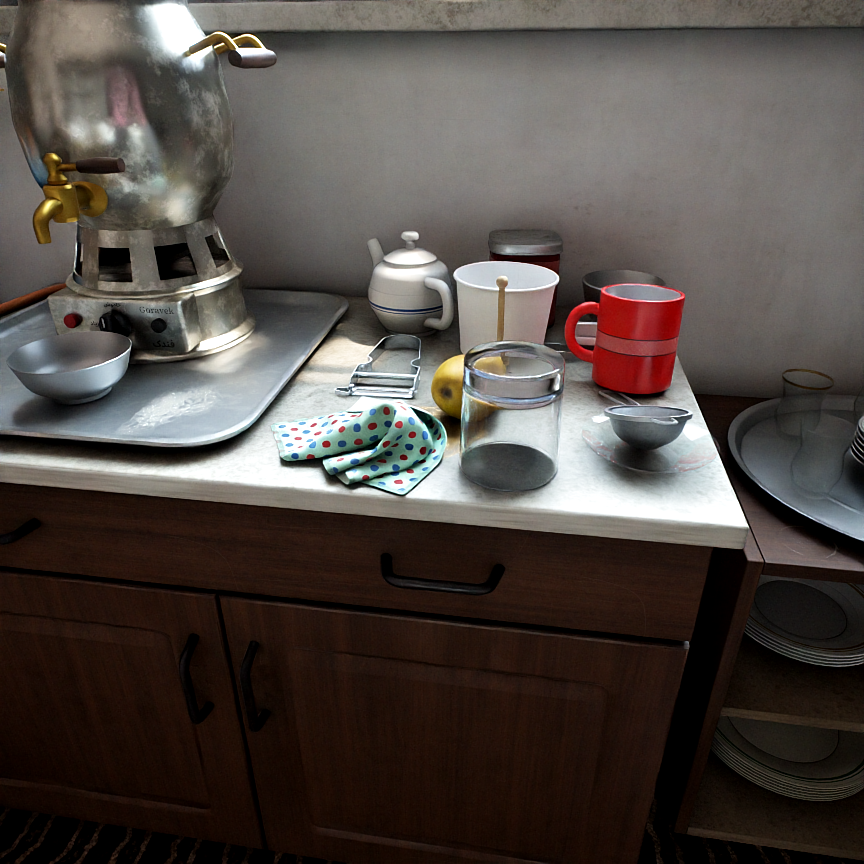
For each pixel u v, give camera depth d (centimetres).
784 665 81.3
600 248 93.0
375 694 69.4
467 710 68.4
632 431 56.2
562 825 74.5
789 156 84.3
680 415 58.9
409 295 80.3
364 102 89.0
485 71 85.2
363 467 55.5
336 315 86.8
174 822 86.2
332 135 91.5
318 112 90.4
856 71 79.2
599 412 66.6
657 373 67.9
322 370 75.7
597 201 90.2
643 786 69.5
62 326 76.3
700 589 57.1
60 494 63.3
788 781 85.4
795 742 92.1
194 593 66.8
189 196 72.3
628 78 83.1
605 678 63.4
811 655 78.8
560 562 58.0
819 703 76.5
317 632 66.5
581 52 82.6
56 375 63.2
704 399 96.5
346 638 66.2
